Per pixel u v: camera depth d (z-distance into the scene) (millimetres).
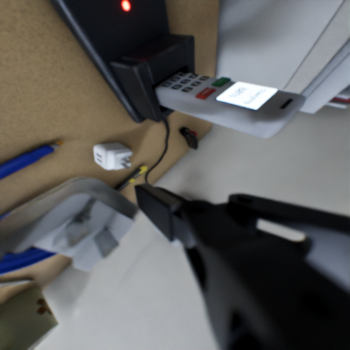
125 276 348
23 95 103
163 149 316
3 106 100
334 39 181
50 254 234
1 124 105
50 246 51
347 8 155
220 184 383
